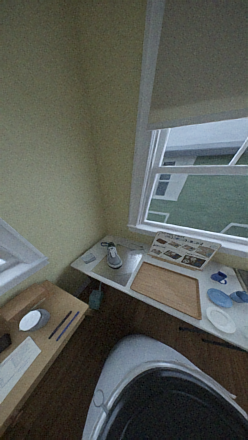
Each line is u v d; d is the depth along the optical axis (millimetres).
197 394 257
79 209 723
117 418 227
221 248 734
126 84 414
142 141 506
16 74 305
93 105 498
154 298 587
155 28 310
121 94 437
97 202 864
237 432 219
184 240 758
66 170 540
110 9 325
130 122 486
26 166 402
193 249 750
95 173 719
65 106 432
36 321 442
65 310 551
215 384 283
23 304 489
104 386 323
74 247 838
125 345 500
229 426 224
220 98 334
